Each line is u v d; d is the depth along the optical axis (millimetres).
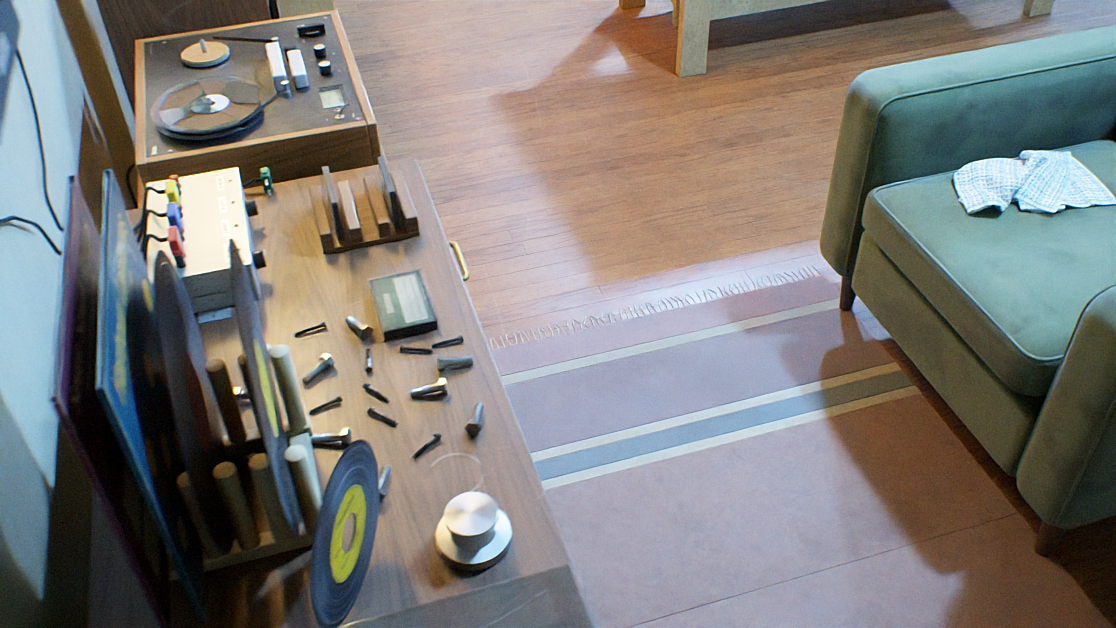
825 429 2099
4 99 591
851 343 2290
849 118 2035
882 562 1855
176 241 1290
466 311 1336
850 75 3216
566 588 1018
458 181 2818
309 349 1288
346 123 1612
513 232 2637
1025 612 1772
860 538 1895
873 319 2356
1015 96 2020
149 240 1326
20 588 1017
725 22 3513
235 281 935
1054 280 1776
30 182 1395
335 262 1419
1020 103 2035
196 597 951
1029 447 1718
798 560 1862
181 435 873
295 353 1283
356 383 1240
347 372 1255
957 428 2100
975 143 2065
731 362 2253
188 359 1009
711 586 1825
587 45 3408
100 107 2058
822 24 3486
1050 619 1761
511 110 3099
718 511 1949
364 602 1011
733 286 2455
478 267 2531
